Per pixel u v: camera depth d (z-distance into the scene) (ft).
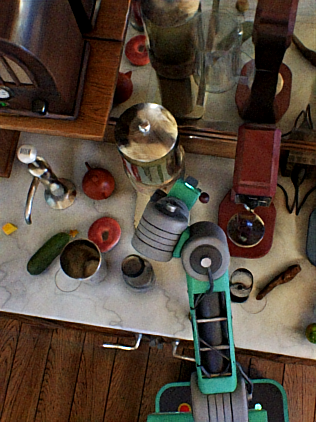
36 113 3.754
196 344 3.343
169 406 7.261
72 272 5.217
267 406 7.209
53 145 5.852
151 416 4.993
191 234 3.171
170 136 4.131
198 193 3.554
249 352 7.073
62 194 5.584
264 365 8.147
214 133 5.321
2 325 8.450
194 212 5.613
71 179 5.753
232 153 5.592
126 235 5.586
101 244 5.502
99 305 5.431
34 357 8.316
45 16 3.303
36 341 8.371
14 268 5.555
